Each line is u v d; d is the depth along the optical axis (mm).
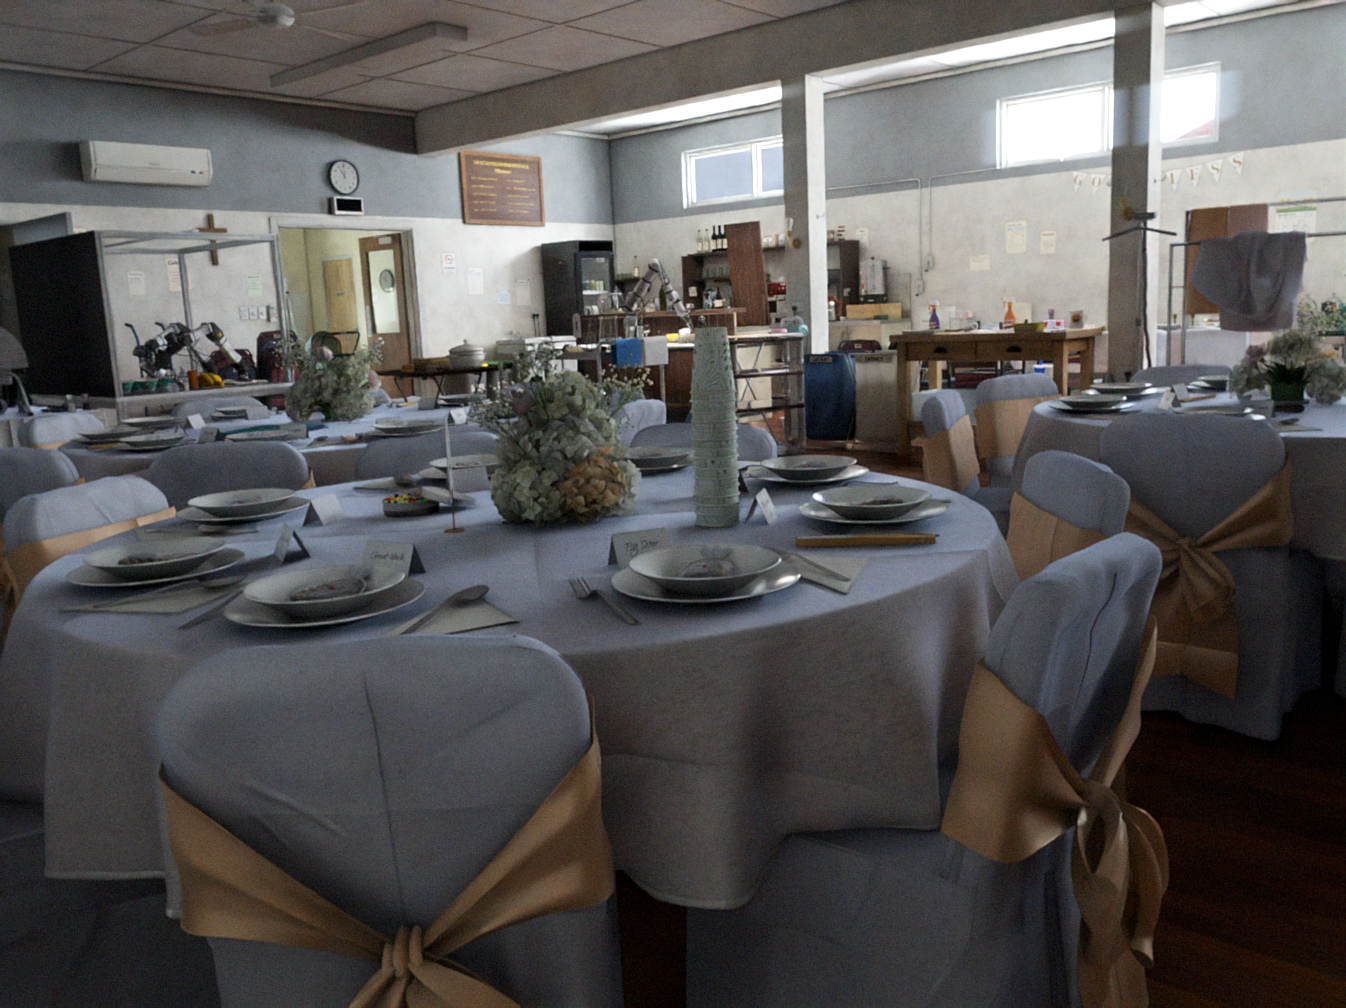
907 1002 1326
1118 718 1504
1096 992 1322
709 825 1233
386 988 1114
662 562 1510
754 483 2320
